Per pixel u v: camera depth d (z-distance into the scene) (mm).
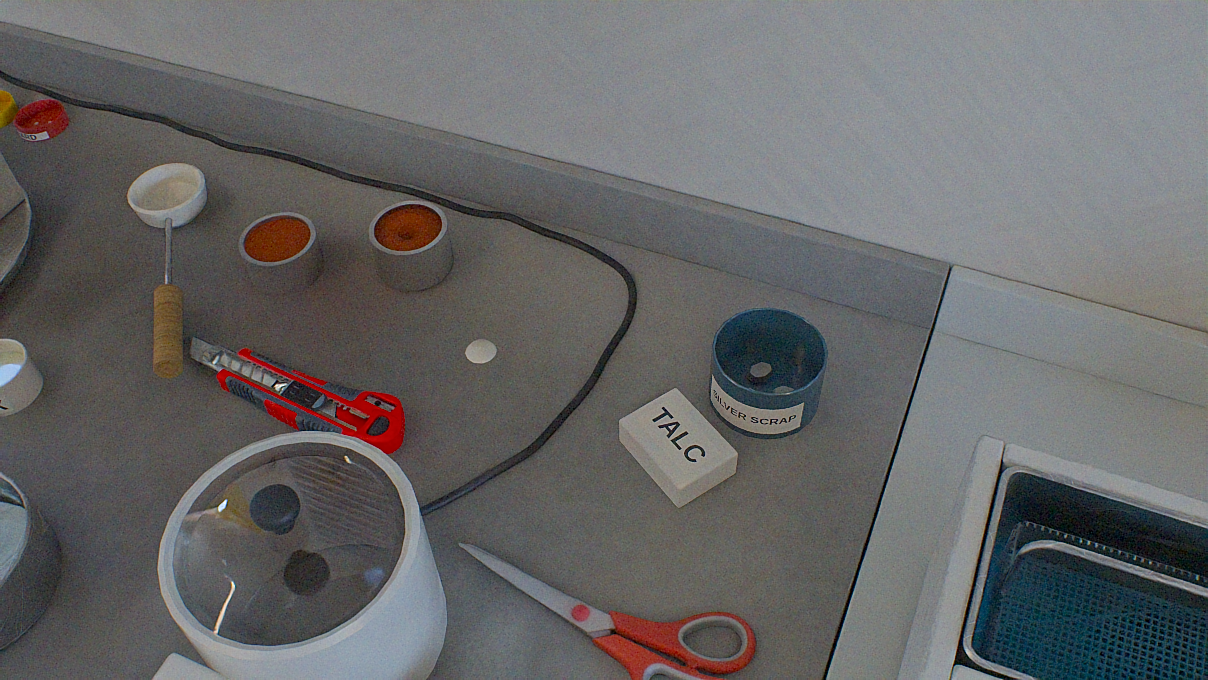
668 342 826
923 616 583
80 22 1002
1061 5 620
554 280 872
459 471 755
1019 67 659
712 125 790
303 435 634
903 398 784
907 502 727
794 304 847
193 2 919
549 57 806
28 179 979
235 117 984
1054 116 673
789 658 658
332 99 937
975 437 760
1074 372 795
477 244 902
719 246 853
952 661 500
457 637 674
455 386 805
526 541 717
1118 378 782
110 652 673
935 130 716
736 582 693
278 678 561
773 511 726
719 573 697
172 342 801
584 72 803
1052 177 705
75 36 1021
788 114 756
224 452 772
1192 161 655
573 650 666
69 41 1017
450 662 663
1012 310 778
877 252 797
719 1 713
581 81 810
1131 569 495
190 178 939
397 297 866
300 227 879
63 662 669
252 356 806
